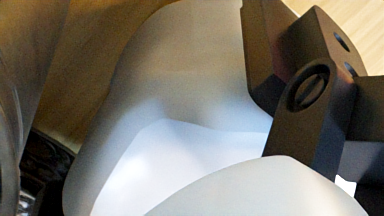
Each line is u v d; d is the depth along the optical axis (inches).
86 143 4.95
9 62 2.79
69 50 6.42
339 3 6.76
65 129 7.04
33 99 3.28
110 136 4.36
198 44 5.23
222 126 4.24
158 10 6.16
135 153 4.45
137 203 4.71
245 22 4.20
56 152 6.95
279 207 2.03
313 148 2.92
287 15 4.61
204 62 4.83
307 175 2.19
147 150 4.51
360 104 3.23
